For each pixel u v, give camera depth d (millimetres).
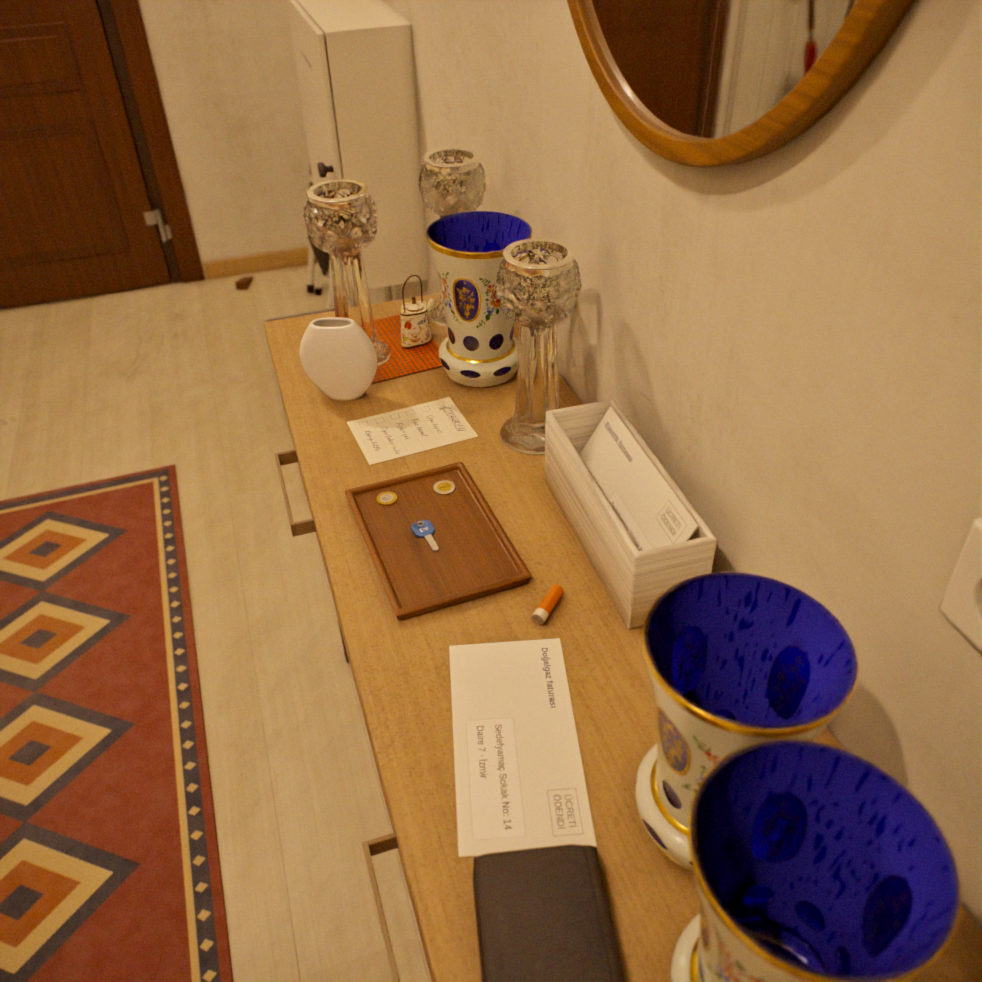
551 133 1118
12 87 2846
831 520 720
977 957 629
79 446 2554
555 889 655
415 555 964
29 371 2899
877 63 567
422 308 1315
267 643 1941
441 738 786
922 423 597
